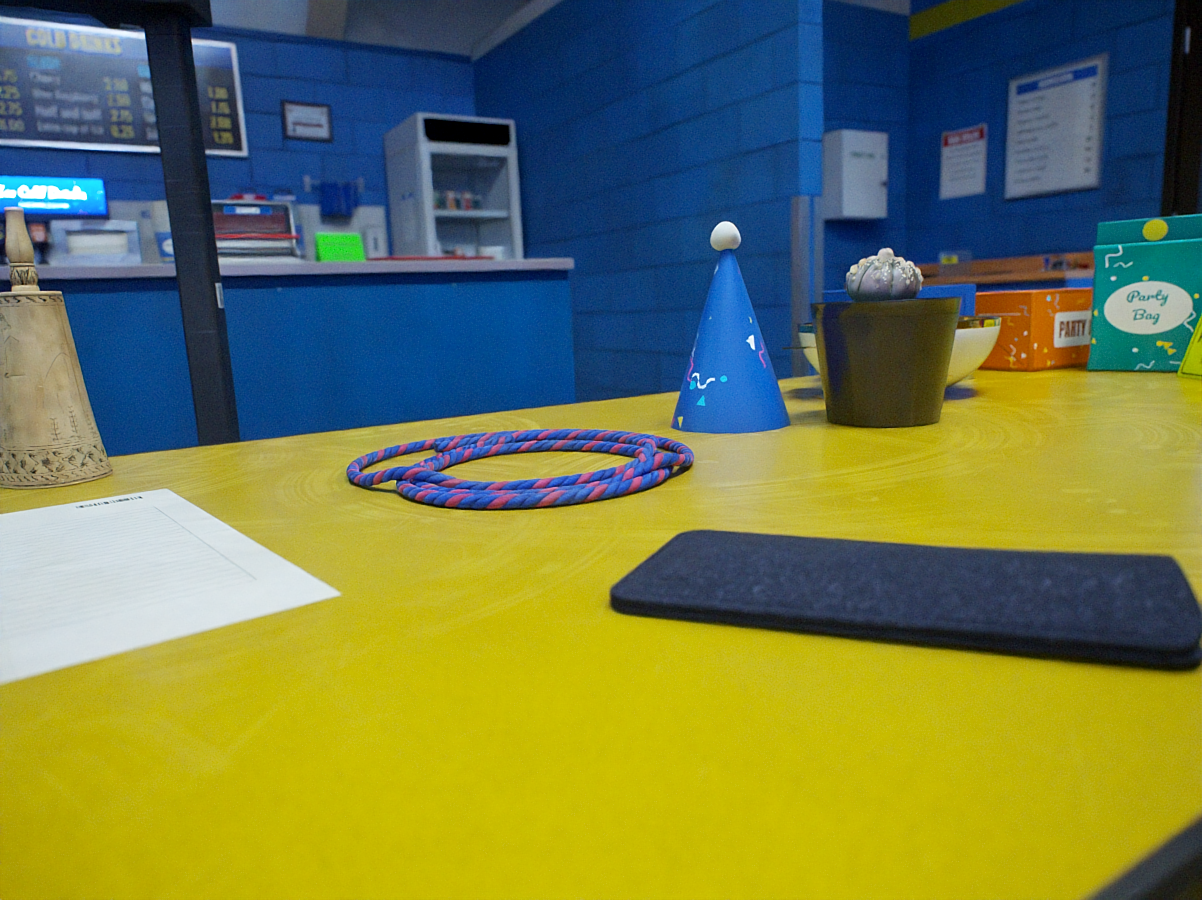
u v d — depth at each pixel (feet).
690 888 0.502
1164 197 12.652
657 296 13.048
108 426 6.774
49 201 12.690
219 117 15.185
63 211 12.797
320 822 0.586
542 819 0.577
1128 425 2.045
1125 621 0.773
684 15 11.643
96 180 12.970
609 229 13.963
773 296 10.865
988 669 0.772
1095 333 3.297
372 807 0.601
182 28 2.930
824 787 0.599
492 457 2.014
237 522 1.478
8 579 1.196
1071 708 0.694
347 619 0.977
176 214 3.002
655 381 13.394
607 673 0.802
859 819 0.561
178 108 2.943
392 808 0.598
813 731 0.677
